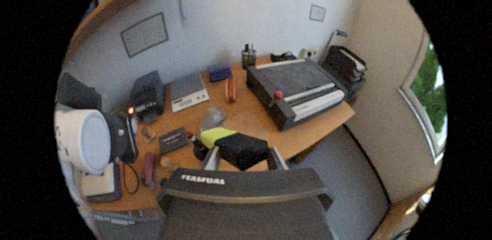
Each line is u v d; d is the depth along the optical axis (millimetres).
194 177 68
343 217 832
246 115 500
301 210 50
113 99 472
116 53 333
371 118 1076
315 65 599
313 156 1286
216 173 74
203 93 540
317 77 533
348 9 661
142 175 283
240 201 57
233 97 521
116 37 279
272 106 442
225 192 60
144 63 477
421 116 427
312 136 454
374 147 1084
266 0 505
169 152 393
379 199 838
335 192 1023
